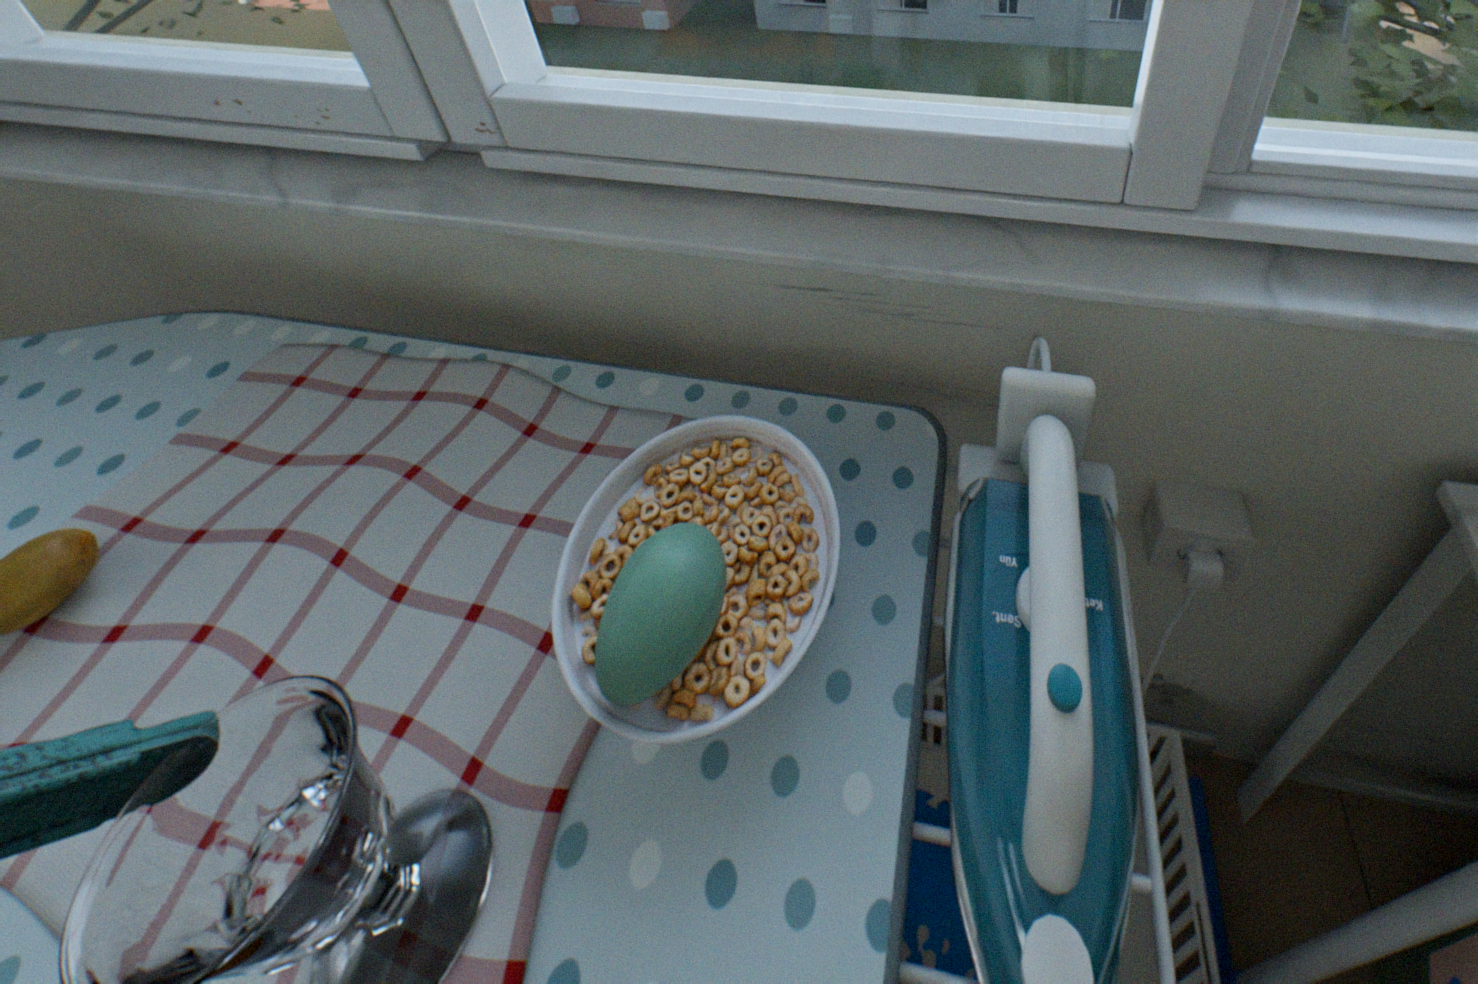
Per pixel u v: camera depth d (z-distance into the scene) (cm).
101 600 43.2
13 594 40.5
